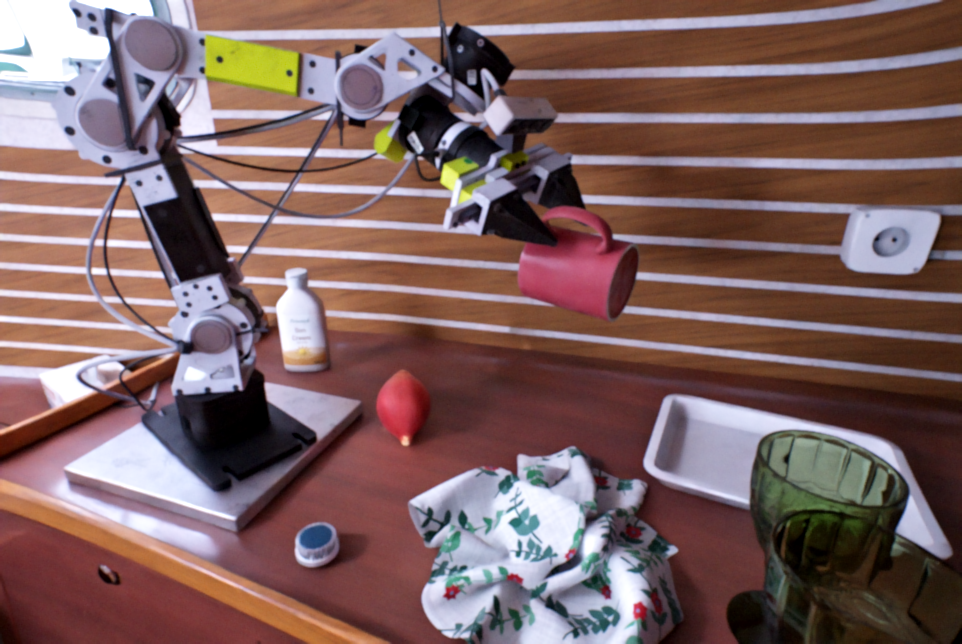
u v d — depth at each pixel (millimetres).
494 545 531
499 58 560
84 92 513
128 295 1087
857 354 818
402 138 594
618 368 892
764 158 763
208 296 591
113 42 493
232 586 464
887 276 772
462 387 832
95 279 1086
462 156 555
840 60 701
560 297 545
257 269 1019
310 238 979
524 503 538
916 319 782
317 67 534
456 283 950
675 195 806
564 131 815
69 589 636
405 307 995
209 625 534
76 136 524
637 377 864
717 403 744
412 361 915
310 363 873
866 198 745
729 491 579
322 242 978
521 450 684
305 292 837
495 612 452
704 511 587
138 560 519
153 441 675
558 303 557
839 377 837
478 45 548
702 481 628
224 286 595
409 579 504
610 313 539
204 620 535
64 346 1165
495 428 729
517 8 775
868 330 806
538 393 816
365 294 1002
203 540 549
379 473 644
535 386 835
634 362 913
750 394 816
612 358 923
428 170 891
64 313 1129
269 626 460
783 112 735
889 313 788
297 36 862
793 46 707
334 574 510
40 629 697
